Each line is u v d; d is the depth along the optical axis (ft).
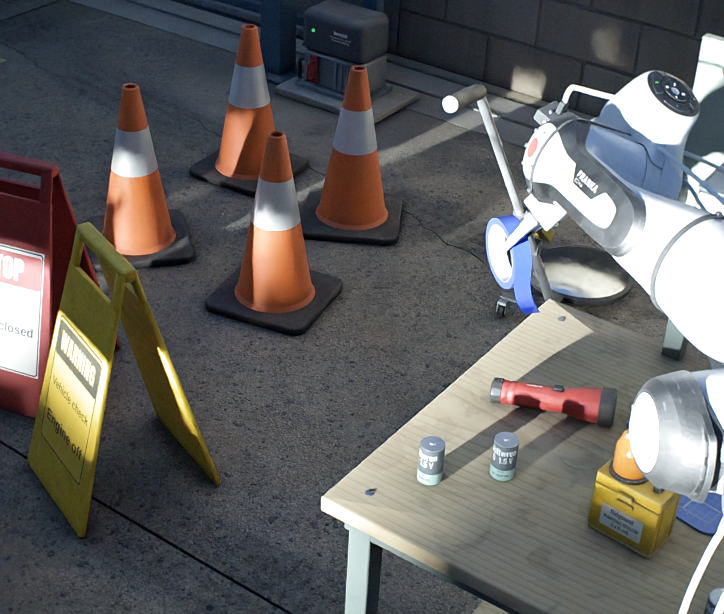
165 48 16.473
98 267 11.737
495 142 8.544
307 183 13.427
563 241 12.629
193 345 10.833
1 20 17.155
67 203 9.534
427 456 5.389
